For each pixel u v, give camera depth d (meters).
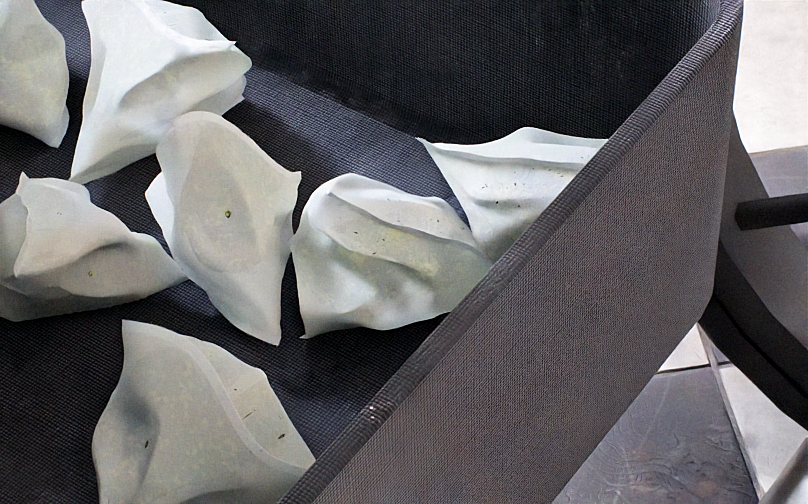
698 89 0.528
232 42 0.635
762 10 0.918
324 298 0.590
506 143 0.598
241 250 0.597
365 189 0.597
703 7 0.560
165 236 0.607
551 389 0.526
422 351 0.460
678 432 0.756
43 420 0.585
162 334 0.539
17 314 0.597
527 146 0.594
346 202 0.584
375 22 0.648
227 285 0.594
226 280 0.594
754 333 0.724
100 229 0.579
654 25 0.580
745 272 0.713
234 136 0.602
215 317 0.610
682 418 0.760
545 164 0.586
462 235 0.603
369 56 0.660
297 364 0.597
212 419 0.538
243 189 0.598
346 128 0.665
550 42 0.608
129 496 0.540
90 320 0.611
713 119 0.546
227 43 0.635
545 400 0.525
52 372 0.598
